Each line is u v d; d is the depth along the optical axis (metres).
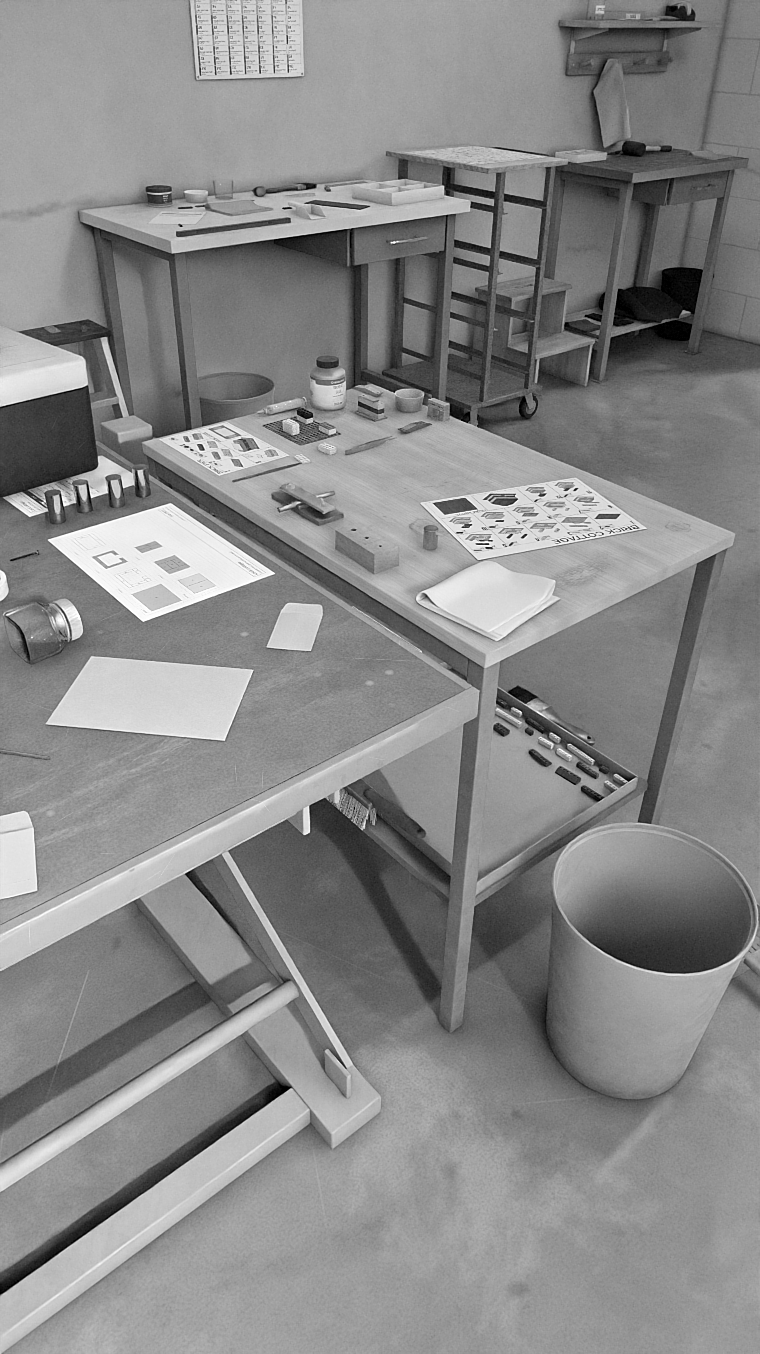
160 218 3.042
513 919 1.892
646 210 4.935
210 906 1.849
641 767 2.275
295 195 3.409
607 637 2.740
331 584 1.453
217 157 3.369
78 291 3.270
